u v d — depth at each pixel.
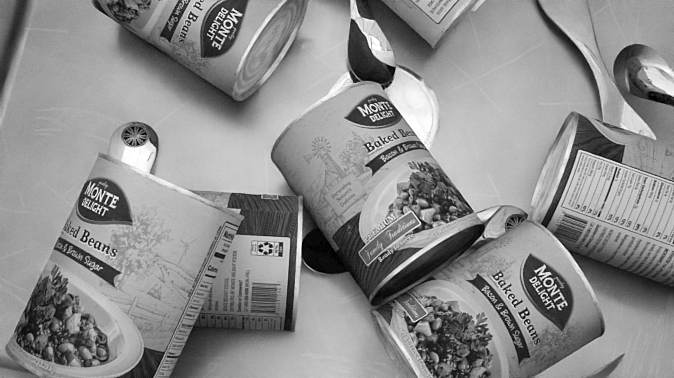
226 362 0.584
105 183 0.458
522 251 0.535
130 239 0.448
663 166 0.540
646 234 0.536
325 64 0.628
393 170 0.531
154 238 0.449
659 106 0.624
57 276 0.456
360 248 0.531
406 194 0.526
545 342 0.525
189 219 0.454
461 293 0.527
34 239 0.600
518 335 0.519
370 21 0.631
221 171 0.611
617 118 0.619
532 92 0.626
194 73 0.626
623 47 0.634
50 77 0.624
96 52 0.628
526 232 0.546
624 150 0.542
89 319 0.445
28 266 0.596
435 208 0.526
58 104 0.620
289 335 0.588
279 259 0.524
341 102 0.545
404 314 0.529
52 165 0.611
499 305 0.520
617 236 0.541
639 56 0.612
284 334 0.588
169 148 0.614
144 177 0.451
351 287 0.595
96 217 0.454
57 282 0.454
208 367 0.583
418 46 0.632
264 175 0.611
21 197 0.606
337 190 0.535
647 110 0.624
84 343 0.444
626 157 0.540
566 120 0.590
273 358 0.585
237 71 0.562
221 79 0.573
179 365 0.583
